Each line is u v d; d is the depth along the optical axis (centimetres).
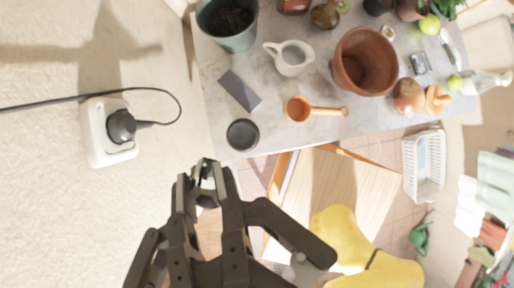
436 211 112.8
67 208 12.4
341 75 31.4
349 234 44.9
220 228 145.2
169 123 30.4
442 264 92.8
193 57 58.5
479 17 34.7
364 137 125.8
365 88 36.6
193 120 51.6
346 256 39.6
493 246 30.3
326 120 43.8
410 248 135.1
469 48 56.2
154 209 27.5
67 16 12.2
